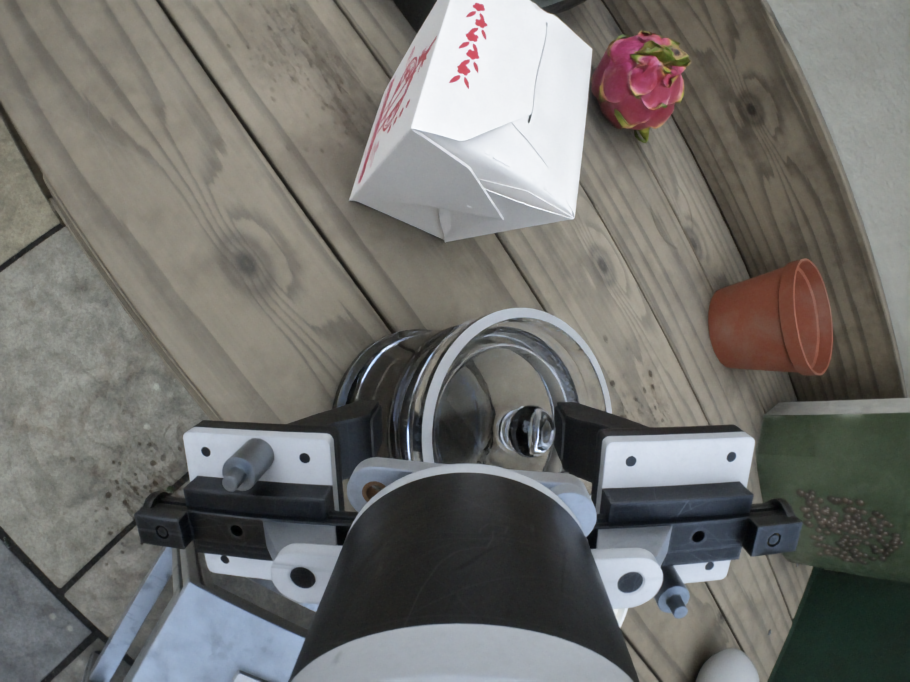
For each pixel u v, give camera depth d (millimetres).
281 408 245
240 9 251
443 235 293
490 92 189
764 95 394
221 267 236
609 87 355
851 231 408
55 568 775
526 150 198
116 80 212
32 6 188
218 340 232
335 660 53
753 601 478
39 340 815
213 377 229
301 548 102
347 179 278
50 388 818
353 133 282
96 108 207
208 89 238
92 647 785
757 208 468
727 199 487
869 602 572
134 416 902
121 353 901
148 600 754
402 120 200
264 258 248
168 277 222
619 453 121
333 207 272
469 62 190
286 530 114
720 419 458
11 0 181
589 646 55
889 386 462
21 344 795
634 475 122
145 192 218
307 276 259
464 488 89
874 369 467
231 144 243
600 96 370
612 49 341
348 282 271
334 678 50
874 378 472
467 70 188
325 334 261
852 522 415
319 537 112
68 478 816
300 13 271
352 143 282
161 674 488
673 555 118
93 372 867
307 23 273
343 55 284
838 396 521
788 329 379
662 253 431
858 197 403
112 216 209
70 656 761
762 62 376
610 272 388
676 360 425
